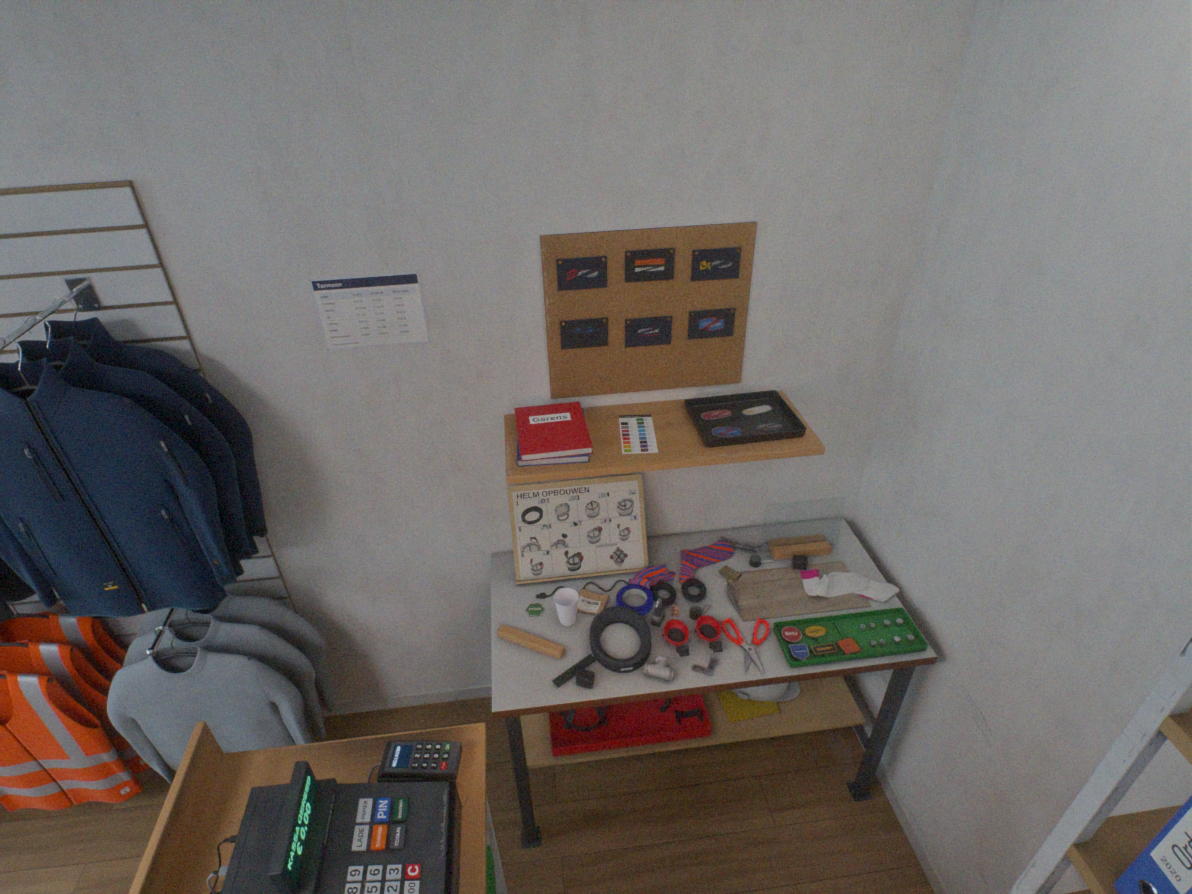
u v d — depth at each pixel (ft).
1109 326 4.436
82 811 8.140
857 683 8.629
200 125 5.204
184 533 5.796
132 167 5.305
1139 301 4.199
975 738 6.275
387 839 4.273
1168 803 4.299
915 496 6.925
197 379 5.893
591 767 8.452
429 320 6.300
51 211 5.340
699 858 7.517
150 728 7.090
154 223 5.550
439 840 4.321
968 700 6.333
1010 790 5.840
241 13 4.847
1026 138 4.991
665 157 5.751
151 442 5.246
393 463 7.116
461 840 4.724
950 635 6.531
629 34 5.216
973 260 5.709
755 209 6.089
